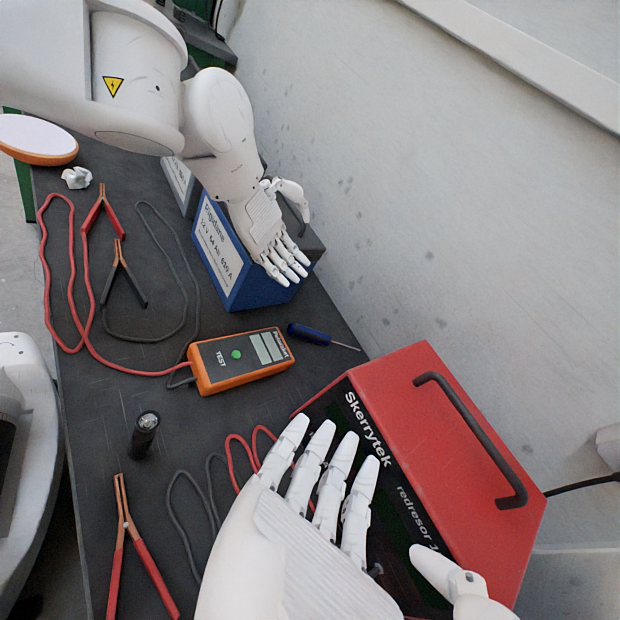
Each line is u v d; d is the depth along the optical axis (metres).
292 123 0.878
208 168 0.324
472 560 0.310
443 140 0.559
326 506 0.163
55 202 0.569
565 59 0.406
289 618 0.068
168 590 0.325
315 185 0.834
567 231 0.440
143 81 0.232
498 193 0.501
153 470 0.385
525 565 0.340
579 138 0.419
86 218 0.581
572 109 0.416
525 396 0.506
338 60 0.723
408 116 0.605
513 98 0.471
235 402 0.497
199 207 0.634
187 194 0.687
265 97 0.963
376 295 0.719
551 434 0.484
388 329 0.704
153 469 0.386
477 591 0.116
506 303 0.511
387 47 0.623
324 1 0.735
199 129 0.275
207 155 0.319
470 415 0.390
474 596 0.112
